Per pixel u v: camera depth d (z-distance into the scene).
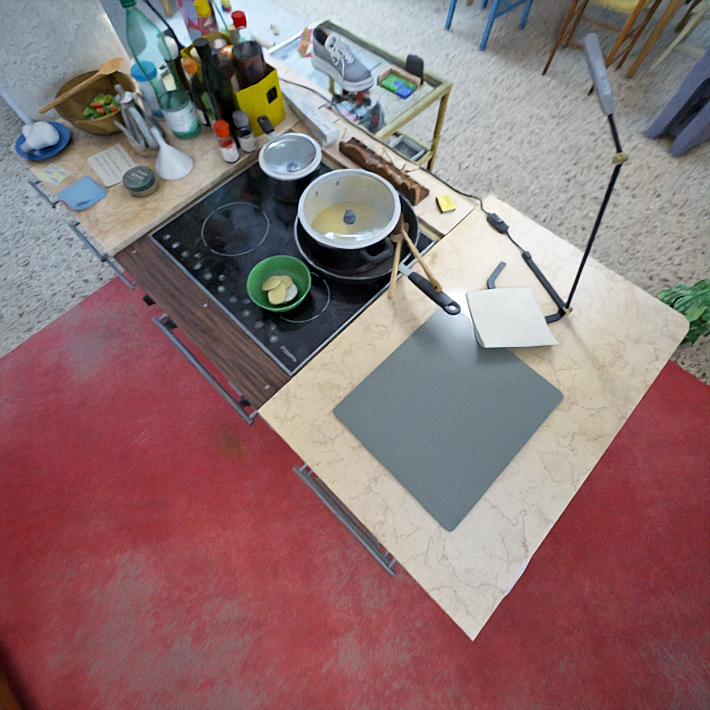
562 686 1.229
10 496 1.497
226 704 1.228
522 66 2.505
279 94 1.034
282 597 1.343
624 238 1.933
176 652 1.286
